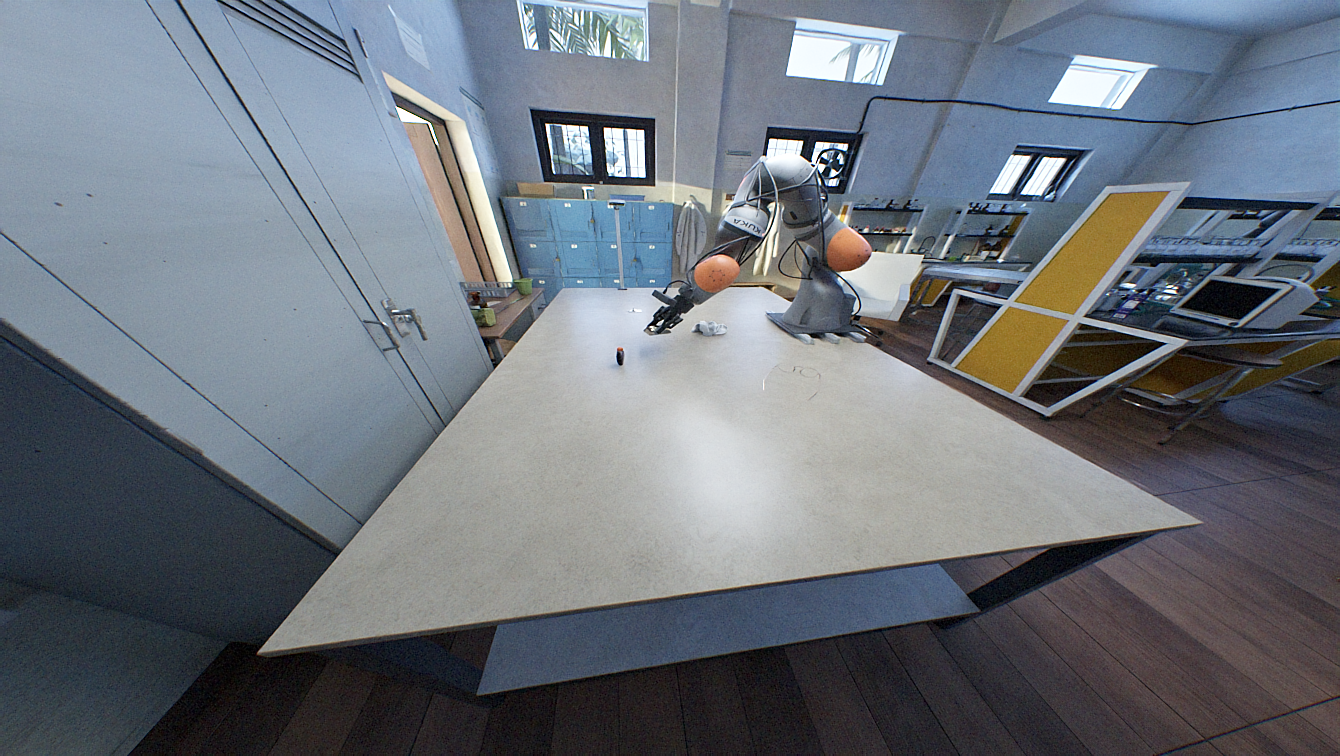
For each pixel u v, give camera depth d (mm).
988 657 865
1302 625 953
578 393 820
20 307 308
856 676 822
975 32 2906
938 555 445
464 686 604
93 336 349
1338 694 813
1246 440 1784
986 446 664
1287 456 1666
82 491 433
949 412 780
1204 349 1599
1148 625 943
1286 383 2464
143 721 658
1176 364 2008
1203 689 815
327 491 600
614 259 3339
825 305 1209
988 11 2829
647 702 769
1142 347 1968
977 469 602
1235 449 1709
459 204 2626
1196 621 956
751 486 551
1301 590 1046
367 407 706
